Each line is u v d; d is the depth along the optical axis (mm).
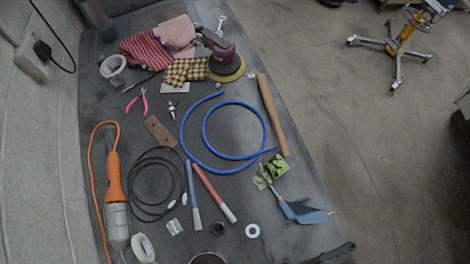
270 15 2078
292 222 557
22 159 376
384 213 1382
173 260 523
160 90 700
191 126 657
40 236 355
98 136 649
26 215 338
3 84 351
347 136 1600
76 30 810
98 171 608
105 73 677
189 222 559
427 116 1667
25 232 318
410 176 1473
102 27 684
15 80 396
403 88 1772
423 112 1681
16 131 376
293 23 2037
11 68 383
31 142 422
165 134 645
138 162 609
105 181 597
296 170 608
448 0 2087
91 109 685
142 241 519
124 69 691
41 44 445
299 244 536
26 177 374
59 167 511
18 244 287
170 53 738
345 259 516
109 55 726
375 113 1672
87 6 583
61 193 485
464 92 894
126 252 527
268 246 536
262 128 654
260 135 646
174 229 547
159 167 612
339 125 1633
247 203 576
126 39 744
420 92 1762
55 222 421
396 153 1544
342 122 1642
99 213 559
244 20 2047
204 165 605
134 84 717
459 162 1498
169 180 599
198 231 551
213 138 643
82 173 616
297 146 633
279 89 1748
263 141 629
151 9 810
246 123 660
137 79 724
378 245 1303
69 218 477
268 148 614
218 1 872
